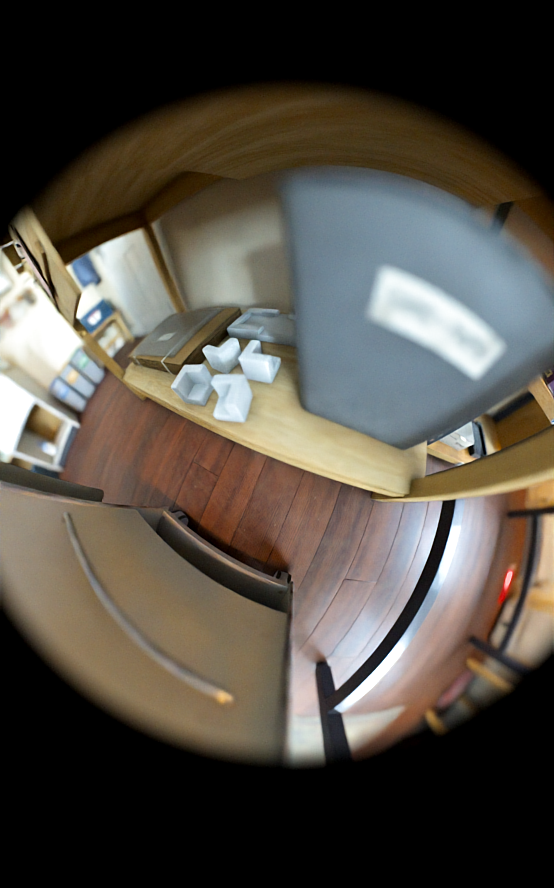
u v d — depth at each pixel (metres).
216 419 0.343
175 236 0.247
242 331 0.444
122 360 0.873
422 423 0.196
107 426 0.564
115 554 0.080
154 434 0.541
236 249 0.347
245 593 0.230
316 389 0.255
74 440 0.509
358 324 0.125
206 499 0.440
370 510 0.421
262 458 0.504
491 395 0.084
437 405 0.151
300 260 0.087
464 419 0.136
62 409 0.406
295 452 0.309
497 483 0.073
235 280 0.488
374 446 0.310
